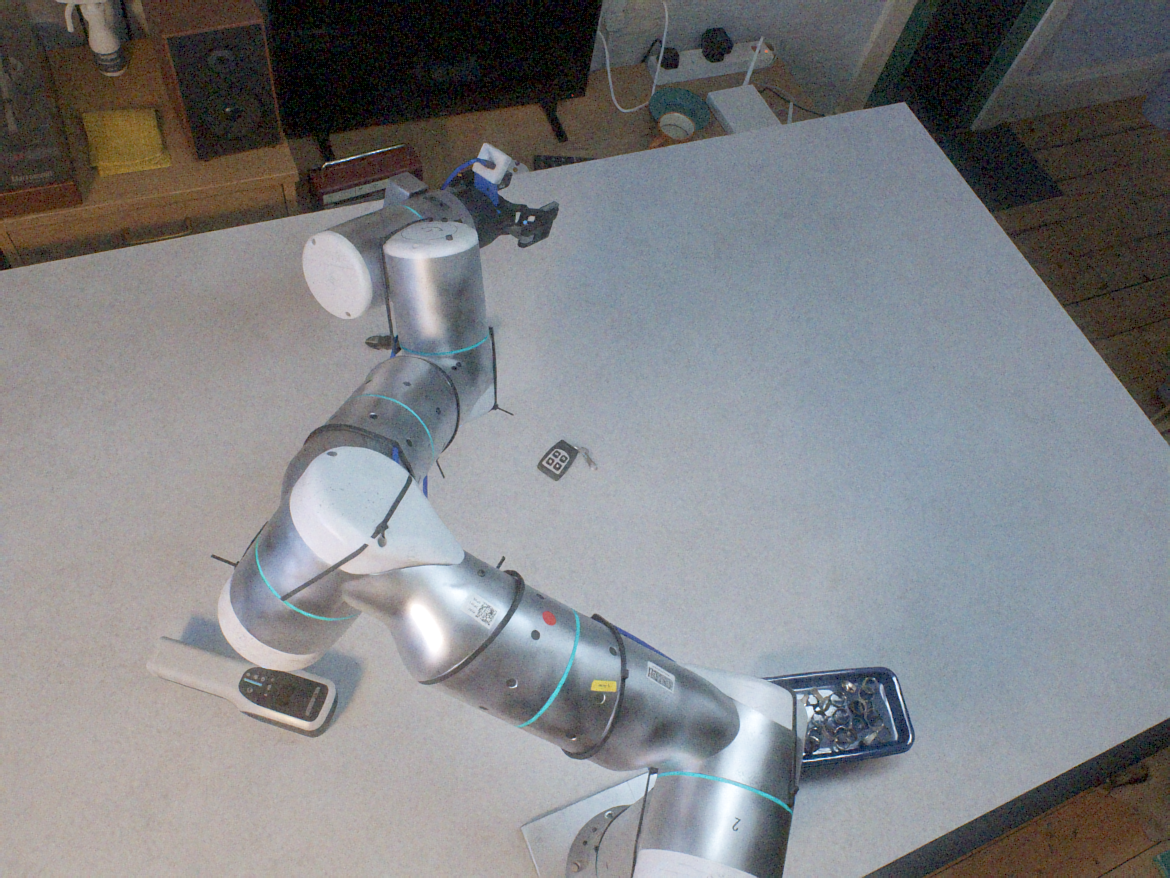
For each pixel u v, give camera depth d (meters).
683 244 1.643
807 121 1.861
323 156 1.909
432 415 0.894
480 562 0.721
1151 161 3.198
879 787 1.226
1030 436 1.559
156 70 1.664
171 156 1.573
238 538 1.248
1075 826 2.007
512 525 1.324
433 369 0.936
